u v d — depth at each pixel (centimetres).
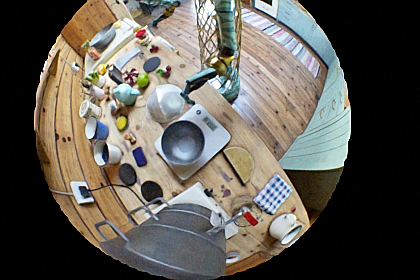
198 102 52.8
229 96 121.3
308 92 117.8
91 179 40.1
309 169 44.6
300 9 67.0
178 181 45.8
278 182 37.4
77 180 31.2
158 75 60.3
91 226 19.6
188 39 171.2
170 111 50.1
